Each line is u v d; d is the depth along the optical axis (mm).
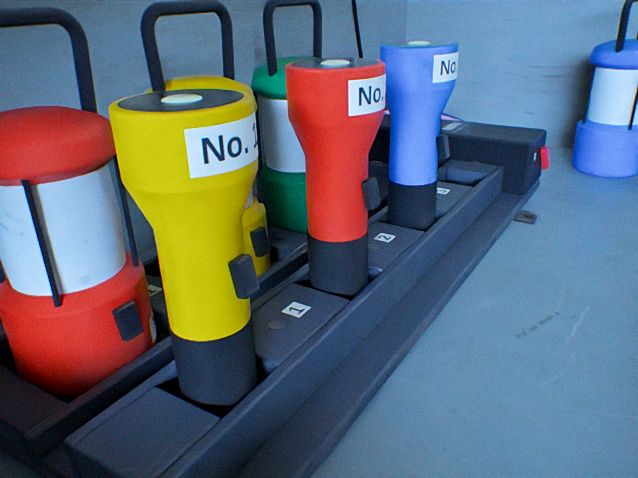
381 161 711
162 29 533
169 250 249
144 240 568
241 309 272
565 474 288
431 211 481
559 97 893
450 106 996
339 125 323
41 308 311
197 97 237
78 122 298
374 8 875
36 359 324
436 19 952
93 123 303
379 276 397
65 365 324
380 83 326
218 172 226
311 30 742
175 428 264
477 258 496
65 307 313
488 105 959
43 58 440
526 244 541
